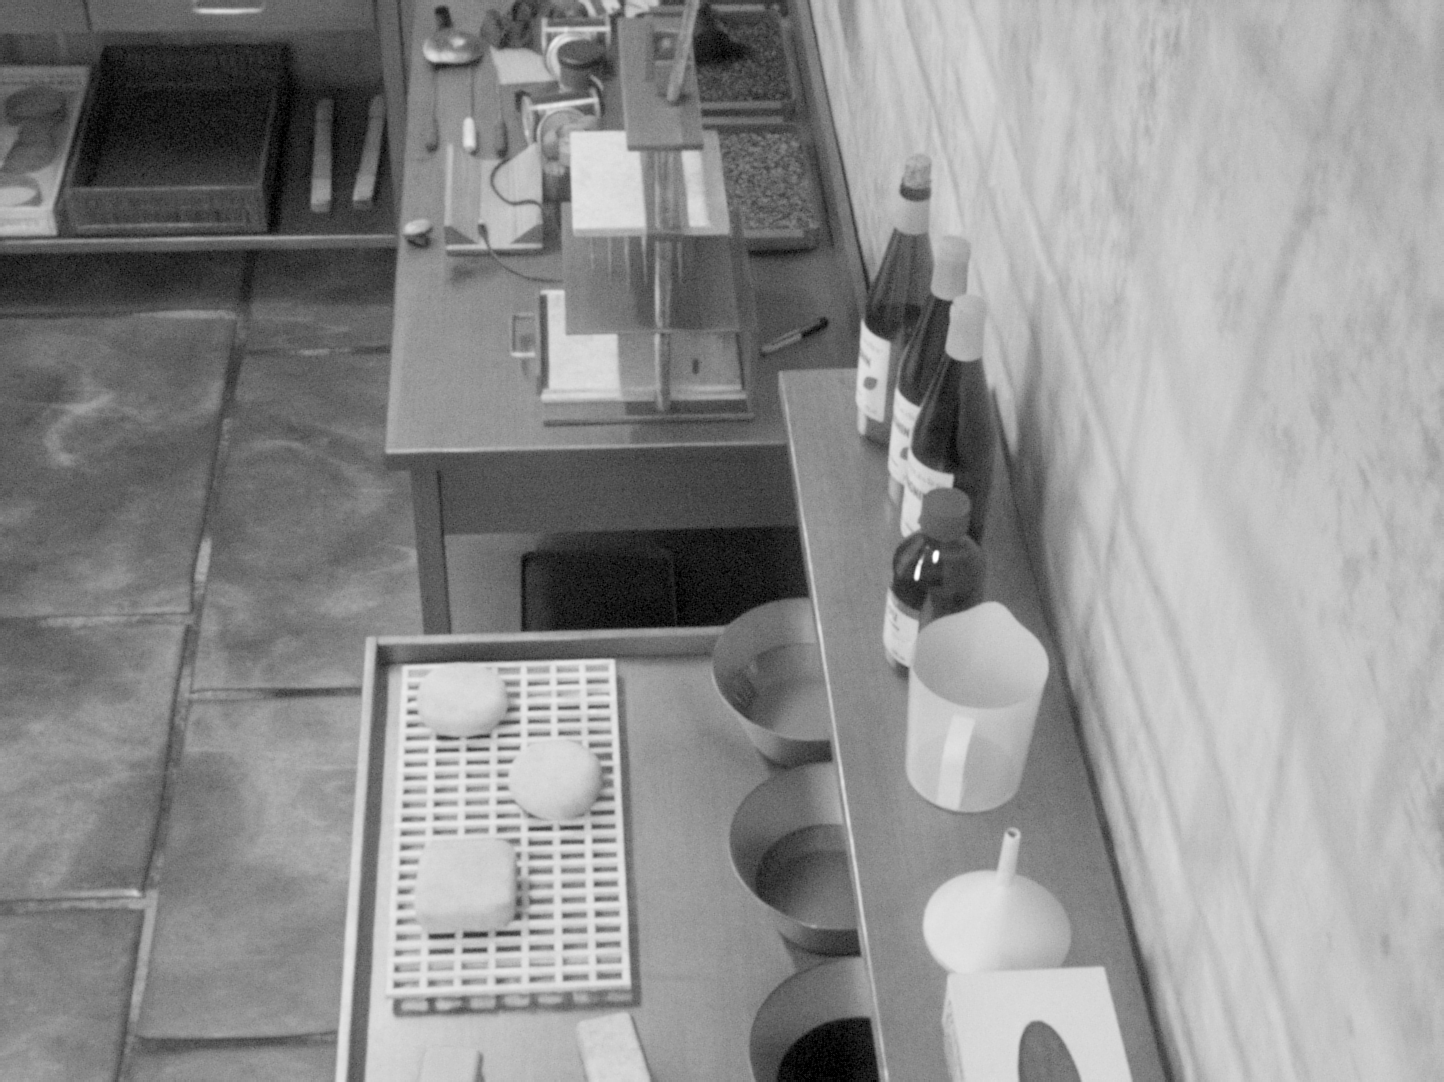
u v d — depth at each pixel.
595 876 2.502
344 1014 2.335
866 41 3.291
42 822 3.740
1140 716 1.826
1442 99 1.173
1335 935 1.350
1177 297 1.670
